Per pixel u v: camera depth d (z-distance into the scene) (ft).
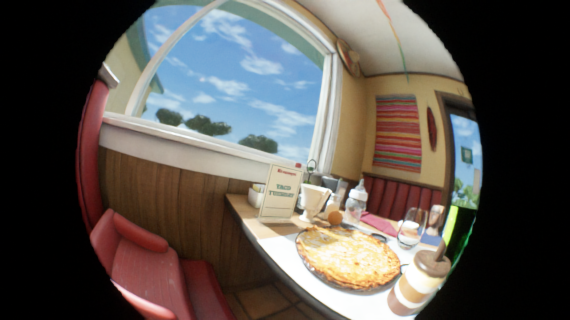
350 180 3.657
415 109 2.442
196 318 0.270
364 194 1.086
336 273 0.431
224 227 1.567
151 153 0.916
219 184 1.484
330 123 2.690
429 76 1.416
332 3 1.269
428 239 0.569
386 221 1.429
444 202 1.251
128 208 0.708
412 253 0.462
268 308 1.453
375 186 3.386
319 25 2.198
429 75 1.390
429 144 2.053
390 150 3.337
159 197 1.026
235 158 1.538
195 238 1.315
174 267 0.591
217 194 1.480
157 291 0.231
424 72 1.575
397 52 1.886
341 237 0.860
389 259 0.470
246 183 1.701
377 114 3.849
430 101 1.777
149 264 0.415
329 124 2.709
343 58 2.667
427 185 1.875
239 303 1.437
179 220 1.187
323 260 0.548
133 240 0.445
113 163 0.550
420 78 1.898
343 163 3.239
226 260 1.606
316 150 2.757
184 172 1.212
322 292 0.330
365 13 1.095
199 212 1.350
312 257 0.574
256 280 2.028
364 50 2.847
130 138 0.701
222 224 1.551
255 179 1.738
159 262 0.522
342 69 2.925
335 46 2.606
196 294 0.591
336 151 2.936
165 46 0.706
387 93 3.437
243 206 1.234
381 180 3.287
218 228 1.515
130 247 0.378
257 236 0.753
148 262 0.425
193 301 0.481
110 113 0.425
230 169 1.517
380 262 0.464
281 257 0.577
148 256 0.484
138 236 0.501
